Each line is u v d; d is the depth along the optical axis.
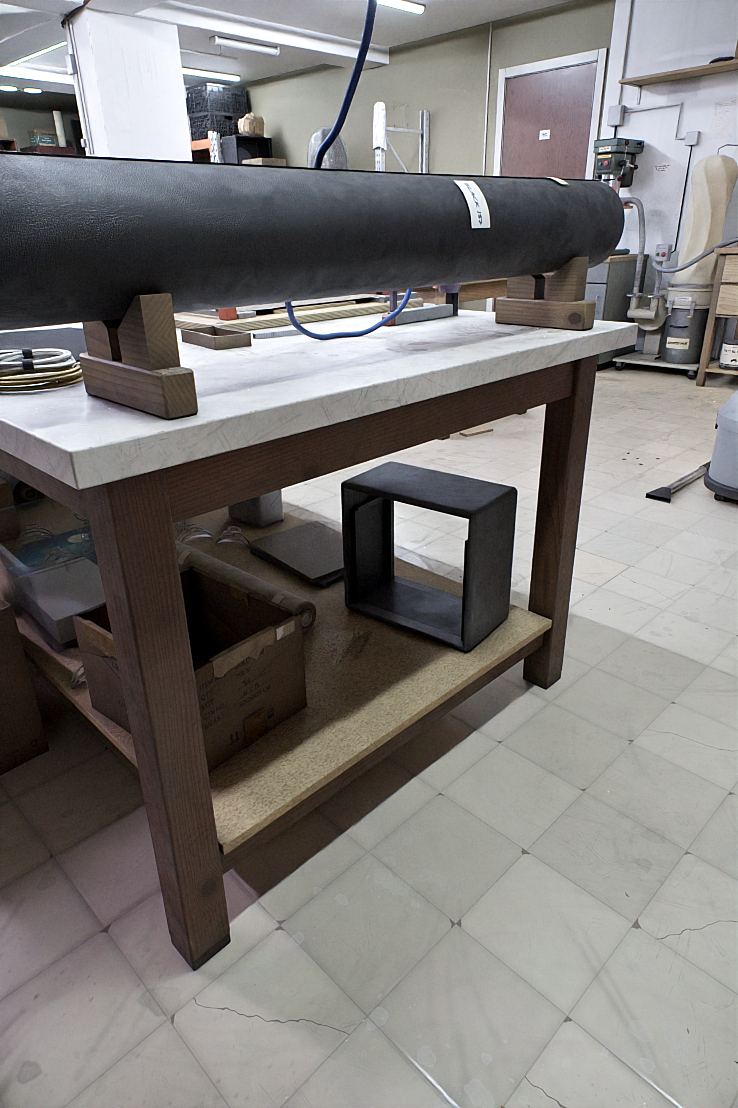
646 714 1.601
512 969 1.065
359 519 1.605
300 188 0.839
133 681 0.874
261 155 7.648
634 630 1.928
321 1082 0.934
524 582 2.195
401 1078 0.936
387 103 6.458
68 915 1.164
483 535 1.395
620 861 1.239
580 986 1.041
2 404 0.838
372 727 1.269
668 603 2.059
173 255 0.731
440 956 1.085
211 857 1.023
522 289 1.364
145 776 0.953
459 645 1.483
